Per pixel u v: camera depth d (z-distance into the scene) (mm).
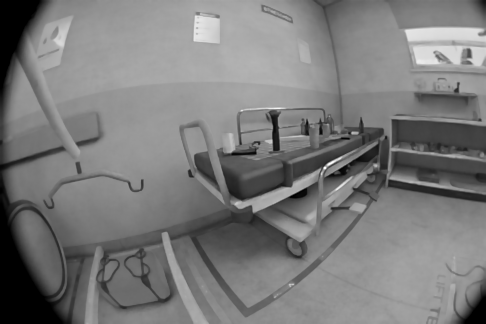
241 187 493
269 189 578
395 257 568
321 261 727
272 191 569
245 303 505
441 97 1034
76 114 515
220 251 879
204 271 700
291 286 591
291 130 1617
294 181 641
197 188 1090
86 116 547
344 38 1892
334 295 484
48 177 358
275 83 1442
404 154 1585
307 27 1693
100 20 456
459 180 779
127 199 779
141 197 842
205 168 744
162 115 904
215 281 635
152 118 865
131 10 590
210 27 998
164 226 939
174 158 978
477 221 335
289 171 585
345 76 2073
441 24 647
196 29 937
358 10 1533
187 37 915
